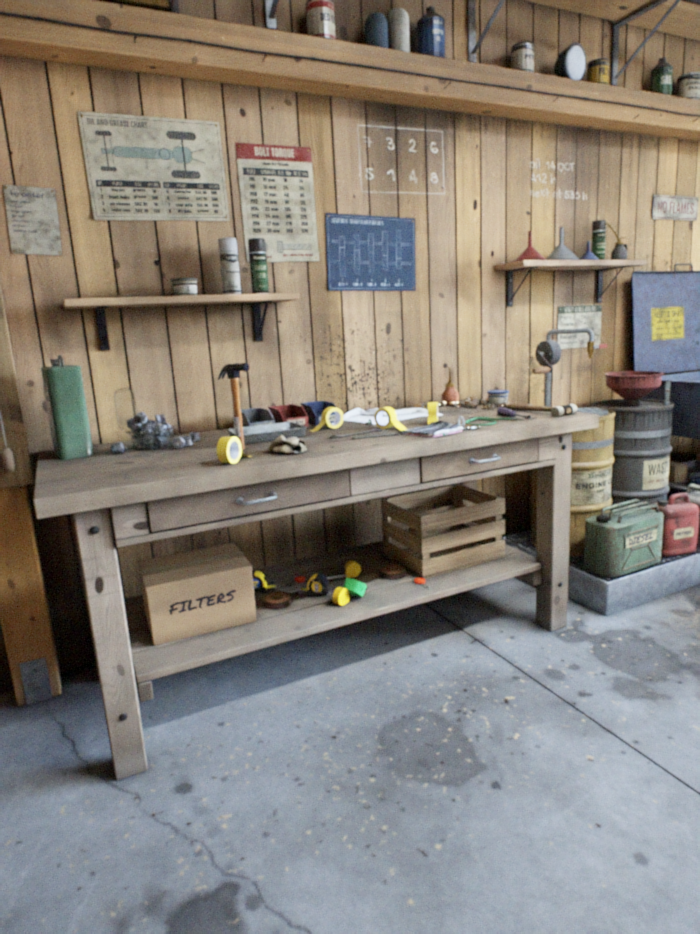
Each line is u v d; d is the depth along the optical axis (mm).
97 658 1635
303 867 1413
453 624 2509
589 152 2951
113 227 2096
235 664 2296
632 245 3181
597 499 2712
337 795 1625
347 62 2217
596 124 2869
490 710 1944
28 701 2106
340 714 1965
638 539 2521
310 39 2145
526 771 1674
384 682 2128
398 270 2603
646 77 3027
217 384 2349
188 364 2287
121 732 1699
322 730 1891
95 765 1790
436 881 1359
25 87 1918
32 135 1948
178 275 2216
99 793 1679
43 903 1357
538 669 2156
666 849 1408
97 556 1588
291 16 2236
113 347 2163
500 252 2822
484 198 2733
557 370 3103
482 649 2307
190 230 2207
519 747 1769
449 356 2798
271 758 1779
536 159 2819
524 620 2511
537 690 2035
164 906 1334
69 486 1569
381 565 2456
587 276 3083
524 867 1382
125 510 1590
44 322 2055
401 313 2650
